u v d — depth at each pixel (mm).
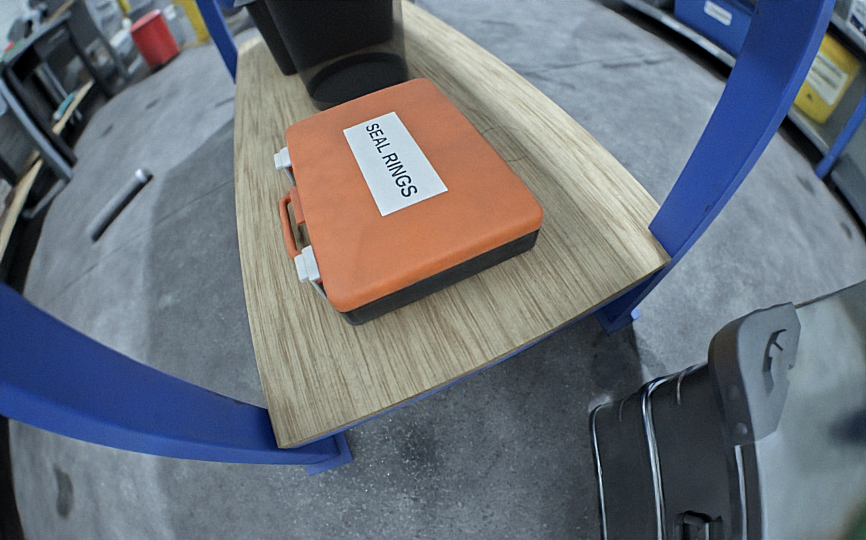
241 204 449
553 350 525
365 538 410
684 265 568
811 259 526
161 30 1371
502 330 326
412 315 343
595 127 774
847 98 524
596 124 780
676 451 237
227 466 470
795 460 117
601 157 427
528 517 406
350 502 439
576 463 436
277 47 557
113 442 141
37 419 87
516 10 1209
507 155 440
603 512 382
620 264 347
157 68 1522
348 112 427
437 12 1239
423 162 361
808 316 161
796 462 116
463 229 314
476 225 315
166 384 190
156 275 686
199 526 413
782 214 598
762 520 107
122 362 154
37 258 840
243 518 425
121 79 1768
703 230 315
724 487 163
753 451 134
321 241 324
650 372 484
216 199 782
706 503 179
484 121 479
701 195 268
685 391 235
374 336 336
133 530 392
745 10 634
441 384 311
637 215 375
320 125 419
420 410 501
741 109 184
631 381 483
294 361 330
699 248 582
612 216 378
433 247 308
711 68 957
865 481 76
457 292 350
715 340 189
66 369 106
